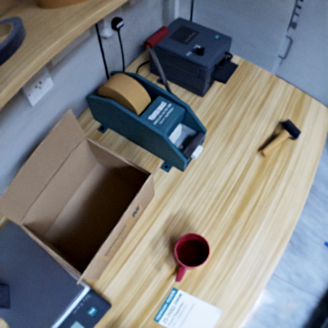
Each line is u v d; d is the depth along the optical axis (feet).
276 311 4.360
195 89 2.873
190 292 2.077
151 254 2.223
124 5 2.460
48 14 1.044
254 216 2.352
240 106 2.882
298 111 2.868
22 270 1.958
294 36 5.284
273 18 3.020
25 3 1.155
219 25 3.717
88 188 2.470
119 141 2.698
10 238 2.078
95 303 1.927
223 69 2.787
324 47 4.882
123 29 2.716
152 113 2.321
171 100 2.382
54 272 1.969
